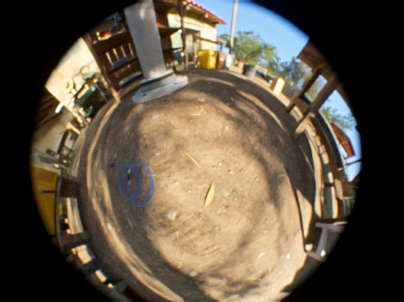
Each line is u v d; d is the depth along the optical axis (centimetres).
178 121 31.0
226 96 38.9
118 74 30.5
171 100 37.9
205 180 22.8
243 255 10.0
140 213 18.9
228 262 9.5
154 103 38.4
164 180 23.1
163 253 12.6
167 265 9.3
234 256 10.7
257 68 129.4
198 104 35.0
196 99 37.0
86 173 23.1
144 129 30.7
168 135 28.7
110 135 32.8
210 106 34.2
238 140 27.0
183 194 21.6
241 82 59.1
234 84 51.4
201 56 68.6
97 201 17.1
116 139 30.5
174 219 18.8
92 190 19.0
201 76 59.5
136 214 18.6
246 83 60.7
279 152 24.7
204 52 56.1
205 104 34.9
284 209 14.8
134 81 50.5
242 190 21.0
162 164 24.7
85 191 17.2
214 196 21.1
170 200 21.0
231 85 48.9
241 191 21.0
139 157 26.0
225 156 25.0
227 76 66.4
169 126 30.2
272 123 31.6
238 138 27.3
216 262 10.3
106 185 21.5
